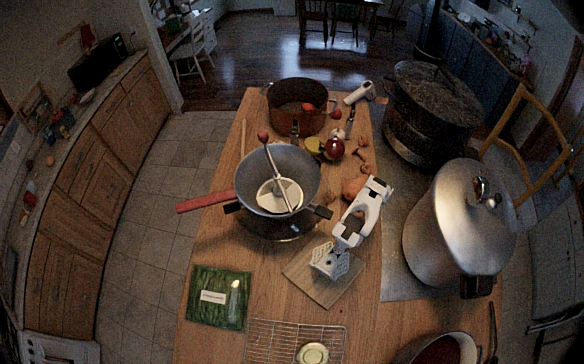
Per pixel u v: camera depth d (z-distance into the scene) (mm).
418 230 498
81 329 897
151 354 1074
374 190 459
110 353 1002
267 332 506
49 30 771
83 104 1239
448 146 600
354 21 2712
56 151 980
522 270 1097
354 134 853
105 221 1428
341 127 875
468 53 2157
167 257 1519
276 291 570
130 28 1423
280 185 538
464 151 494
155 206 1762
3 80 458
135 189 1868
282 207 589
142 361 1024
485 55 1765
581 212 436
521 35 1123
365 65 2747
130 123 1672
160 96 2047
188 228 1647
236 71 2773
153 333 1177
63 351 563
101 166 1376
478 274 319
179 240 1594
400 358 380
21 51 549
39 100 916
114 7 1194
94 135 1280
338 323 508
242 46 3212
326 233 640
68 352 607
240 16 4216
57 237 916
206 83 2678
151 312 1271
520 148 1727
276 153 617
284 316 530
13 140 723
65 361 499
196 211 1724
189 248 1559
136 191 1855
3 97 477
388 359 425
